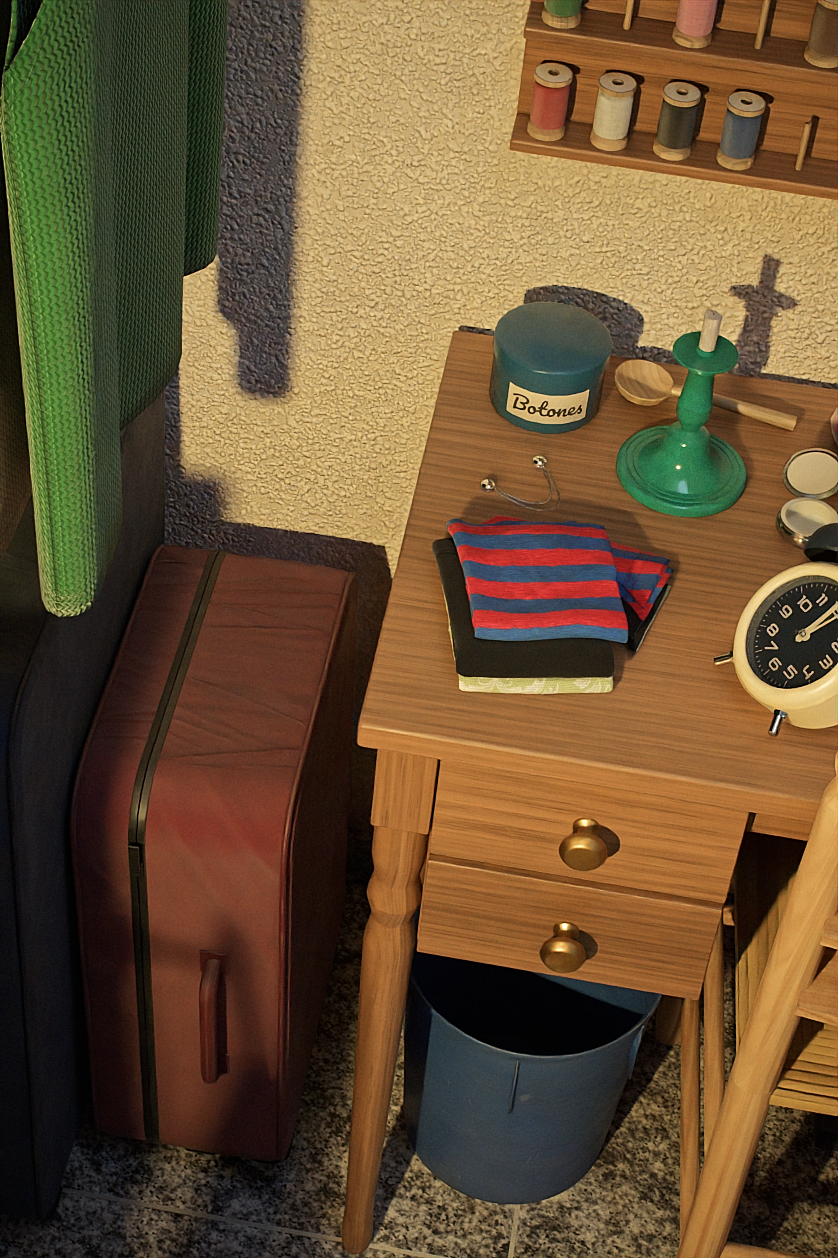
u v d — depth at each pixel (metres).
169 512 2.141
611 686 1.632
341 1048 2.301
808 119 1.744
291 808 1.822
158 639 1.939
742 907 1.895
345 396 2.014
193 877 1.855
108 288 1.385
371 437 2.041
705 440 1.779
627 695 1.639
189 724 1.871
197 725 1.870
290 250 1.917
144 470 1.947
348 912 2.423
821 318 1.881
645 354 1.933
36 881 1.783
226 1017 1.978
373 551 2.135
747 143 1.730
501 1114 2.068
